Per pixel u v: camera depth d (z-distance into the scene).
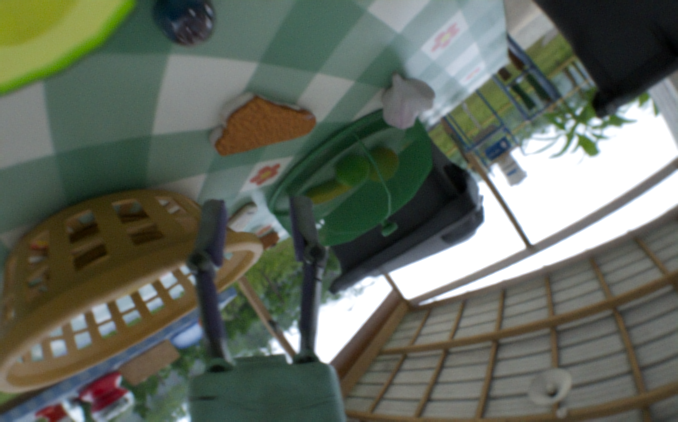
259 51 0.141
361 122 0.333
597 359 1.489
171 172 0.188
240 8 0.106
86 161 0.116
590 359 1.533
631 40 0.534
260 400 0.073
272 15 0.122
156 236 0.209
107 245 0.119
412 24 0.201
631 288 1.755
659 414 0.695
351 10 0.150
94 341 0.224
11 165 0.073
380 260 1.165
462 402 2.050
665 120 1.649
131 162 0.147
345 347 3.268
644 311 1.433
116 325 0.258
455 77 0.404
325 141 0.332
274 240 0.626
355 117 0.325
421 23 0.206
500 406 1.750
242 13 0.109
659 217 1.947
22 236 0.108
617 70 0.637
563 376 1.217
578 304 2.177
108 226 0.128
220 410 0.068
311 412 0.073
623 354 1.304
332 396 0.078
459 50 0.307
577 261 2.722
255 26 0.122
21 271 0.090
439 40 0.254
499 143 2.905
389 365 3.377
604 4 0.544
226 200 0.306
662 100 1.523
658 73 0.467
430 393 2.421
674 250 1.572
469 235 1.026
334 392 0.080
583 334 1.803
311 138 0.304
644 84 0.528
